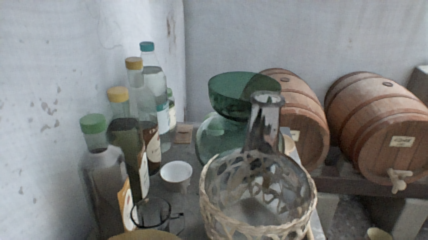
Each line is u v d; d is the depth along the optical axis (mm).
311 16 1507
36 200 393
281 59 1632
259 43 1593
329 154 1940
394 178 1206
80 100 499
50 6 403
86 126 391
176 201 621
